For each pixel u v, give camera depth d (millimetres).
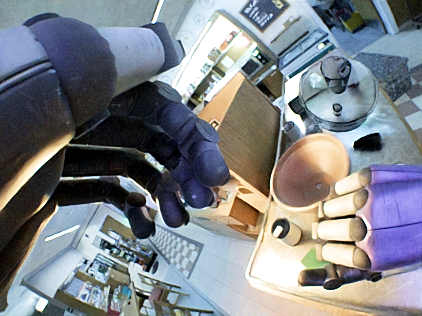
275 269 398
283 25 1677
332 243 160
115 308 1606
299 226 430
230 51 2546
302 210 340
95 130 91
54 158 62
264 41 2131
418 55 554
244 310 1106
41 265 2242
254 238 1411
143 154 148
